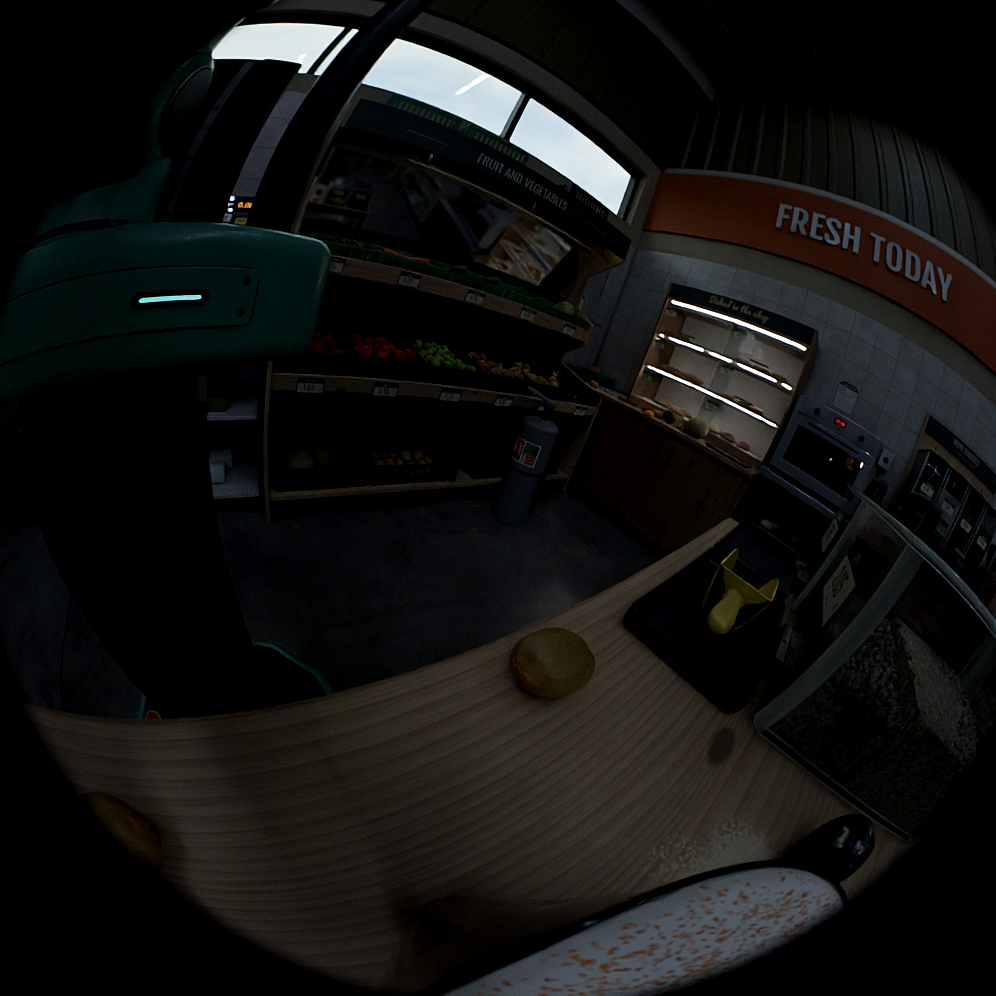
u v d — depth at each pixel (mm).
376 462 1743
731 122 1481
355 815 90
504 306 1835
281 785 87
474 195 1489
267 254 117
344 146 1010
